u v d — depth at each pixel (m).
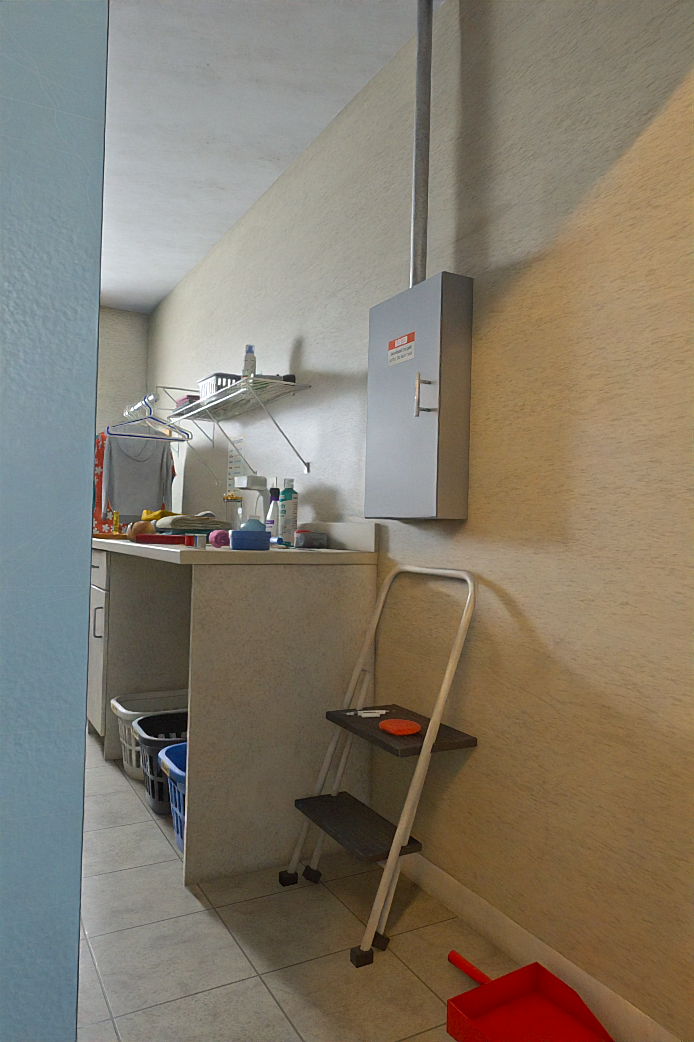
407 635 2.056
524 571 1.644
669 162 1.338
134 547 2.388
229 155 2.842
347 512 2.391
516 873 1.637
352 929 1.733
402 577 2.088
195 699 1.932
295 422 2.780
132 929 1.708
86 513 0.362
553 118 1.606
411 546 2.052
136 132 2.694
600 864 1.429
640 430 1.377
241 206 3.289
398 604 2.102
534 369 1.635
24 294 0.348
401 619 2.086
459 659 1.843
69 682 0.358
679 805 1.280
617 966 1.386
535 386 1.631
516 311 1.694
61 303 0.356
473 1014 1.417
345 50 2.204
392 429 1.973
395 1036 1.368
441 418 1.791
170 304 4.490
